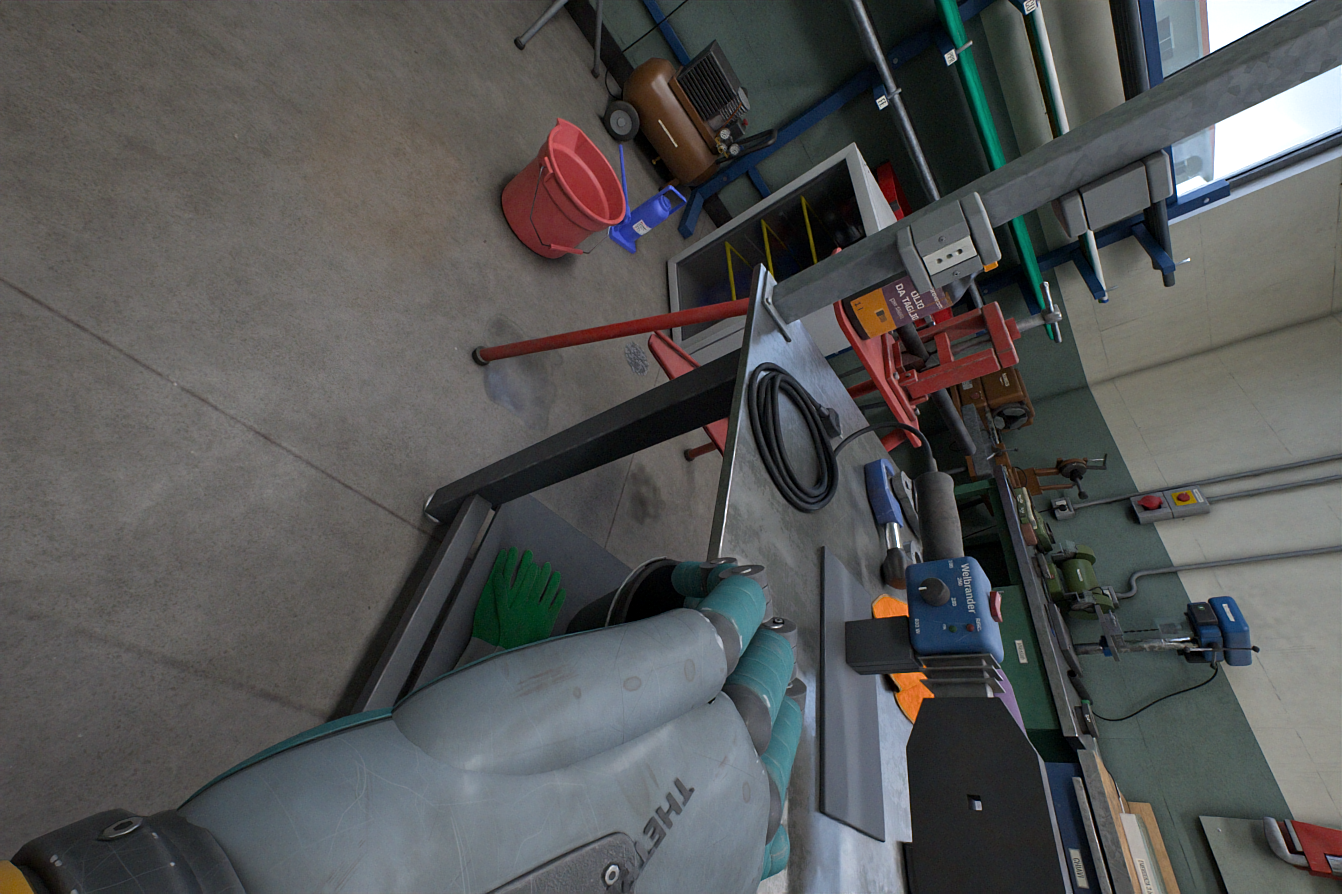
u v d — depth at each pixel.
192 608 0.799
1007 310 2.942
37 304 0.766
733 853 0.103
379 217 1.252
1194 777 1.998
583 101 2.157
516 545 1.032
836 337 2.056
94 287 0.819
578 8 2.260
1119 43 1.947
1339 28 0.396
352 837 0.069
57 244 0.801
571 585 1.109
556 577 1.073
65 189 0.827
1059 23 2.030
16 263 0.761
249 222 1.023
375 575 1.014
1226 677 2.106
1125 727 2.197
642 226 1.998
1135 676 2.275
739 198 2.744
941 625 0.475
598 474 1.579
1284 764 1.887
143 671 0.741
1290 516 2.281
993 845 0.378
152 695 0.741
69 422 0.756
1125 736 2.180
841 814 0.428
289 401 0.986
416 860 0.070
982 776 0.405
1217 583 2.294
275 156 1.101
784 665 0.144
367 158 1.274
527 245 1.614
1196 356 2.926
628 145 2.352
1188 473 2.610
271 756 0.075
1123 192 0.493
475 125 1.607
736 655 0.115
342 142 1.233
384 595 1.016
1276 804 1.845
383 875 0.068
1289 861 1.699
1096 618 2.422
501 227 1.565
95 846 0.059
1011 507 2.402
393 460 1.107
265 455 0.931
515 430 1.383
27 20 0.851
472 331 1.368
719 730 0.107
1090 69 2.114
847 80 2.284
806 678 0.461
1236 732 2.002
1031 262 2.451
